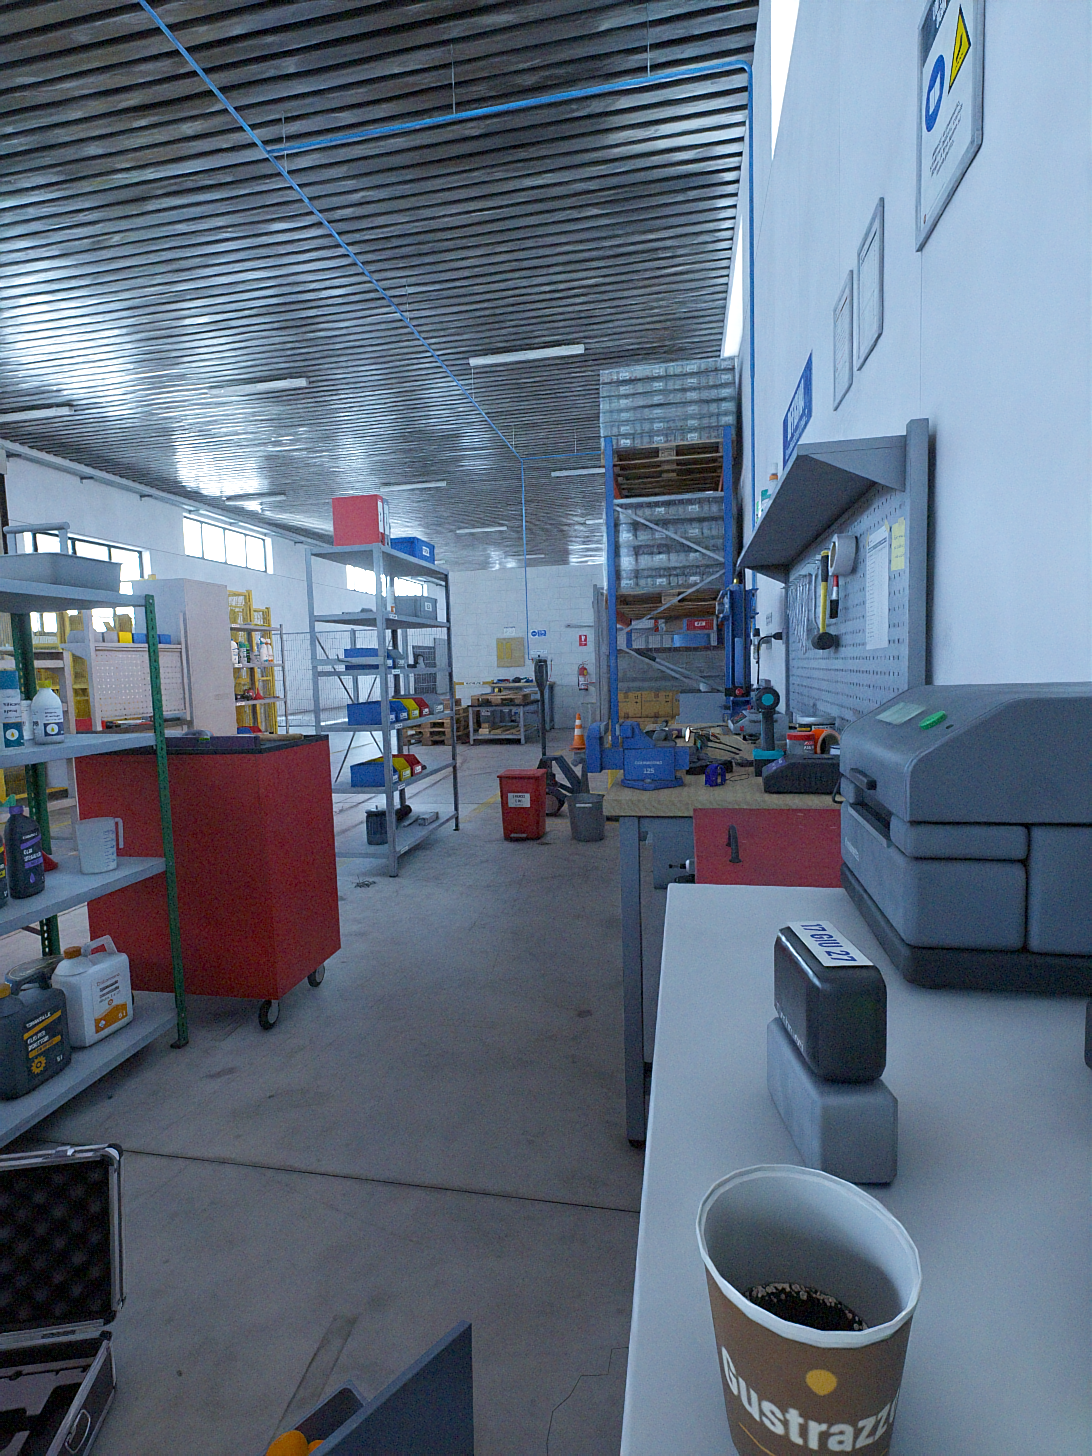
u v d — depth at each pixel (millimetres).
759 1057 389
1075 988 433
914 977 451
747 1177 219
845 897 641
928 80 1482
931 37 1460
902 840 453
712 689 4704
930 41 1466
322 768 2665
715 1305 189
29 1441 1072
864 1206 207
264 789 2299
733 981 481
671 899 651
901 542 1613
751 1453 186
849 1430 172
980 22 1222
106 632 4538
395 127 4901
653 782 1781
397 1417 821
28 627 2317
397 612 4794
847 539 2033
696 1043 405
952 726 450
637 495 7786
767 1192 219
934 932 446
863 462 1540
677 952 532
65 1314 1212
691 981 483
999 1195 285
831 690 2430
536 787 4849
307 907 2547
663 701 7034
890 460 1530
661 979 489
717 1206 211
